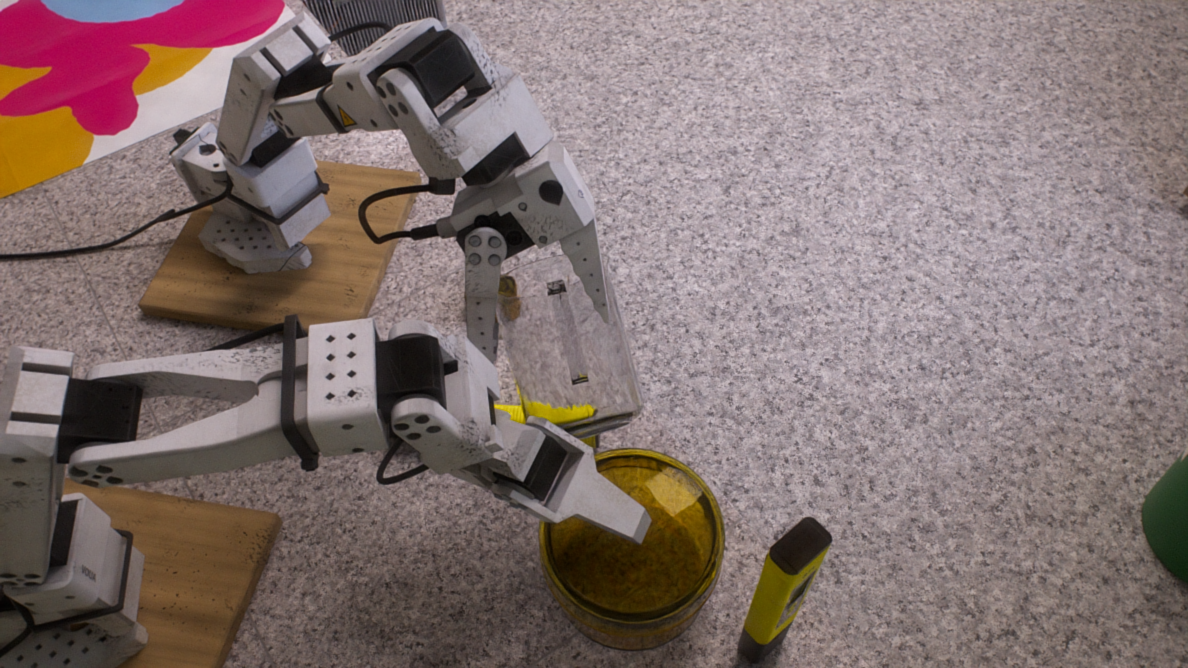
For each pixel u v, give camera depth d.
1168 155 2.015
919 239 1.905
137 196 0.791
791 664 0.551
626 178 2.034
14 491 0.382
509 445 0.442
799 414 1.679
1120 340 1.747
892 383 1.710
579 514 0.462
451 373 0.443
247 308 0.701
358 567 0.594
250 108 0.535
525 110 0.448
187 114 0.848
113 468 0.379
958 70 2.197
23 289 0.737
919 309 1.804
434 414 0.386
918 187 1.988
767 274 1.867
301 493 0.626
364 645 0.566
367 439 0.390
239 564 0.584
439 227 0.468
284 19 0.924
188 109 0.852
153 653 0.554
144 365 0.402
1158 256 1.858
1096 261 1.856
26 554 0.429
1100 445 1.624
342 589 0.586
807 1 2.369
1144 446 1.620
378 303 0.717
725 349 1.766
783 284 1.851
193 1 0.946
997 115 2.105
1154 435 1.631
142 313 0.719
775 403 1.694
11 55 0.903
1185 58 2.190
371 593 0.584
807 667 0.549
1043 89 2.149
